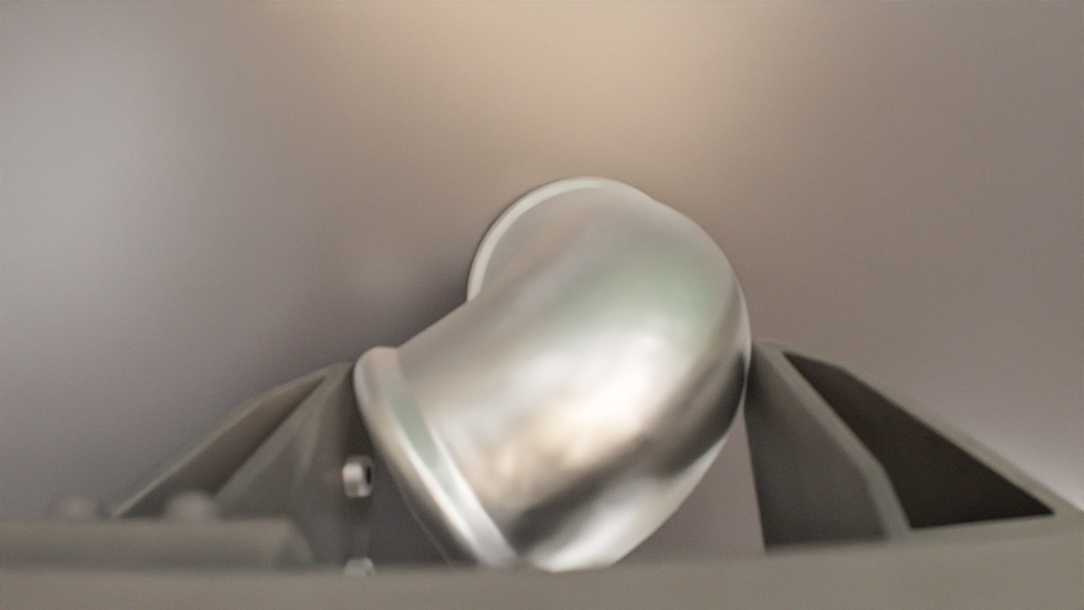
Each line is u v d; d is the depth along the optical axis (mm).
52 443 117
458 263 131
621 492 83
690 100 136
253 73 113
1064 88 163
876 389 82
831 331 158
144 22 107
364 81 119
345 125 120
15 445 115
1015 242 169
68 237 111
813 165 147
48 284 111
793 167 146
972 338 172
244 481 65
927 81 150
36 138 106
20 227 108
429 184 126
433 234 128
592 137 132
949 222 161
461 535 77
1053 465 194
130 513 74
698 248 102
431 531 77
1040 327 178
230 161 116
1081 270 178
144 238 114
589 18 127
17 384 113
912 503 83
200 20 109
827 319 157
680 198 140
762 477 95
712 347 92
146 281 116
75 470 119
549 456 80
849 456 63
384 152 122
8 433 115
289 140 118
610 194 116
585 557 86
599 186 130
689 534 161
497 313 89
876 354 164
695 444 89
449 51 121
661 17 131
